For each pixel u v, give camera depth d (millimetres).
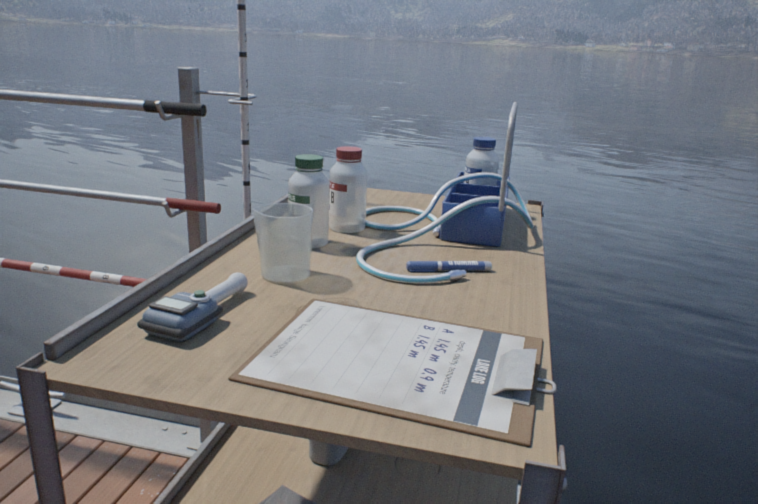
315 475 1039
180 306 724
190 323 718
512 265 1029
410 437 570
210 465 1050
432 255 1058
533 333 789
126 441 1935
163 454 1887
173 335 706
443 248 1096
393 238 1137
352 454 1096
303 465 1062
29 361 648
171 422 2039
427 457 557
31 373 632
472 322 812
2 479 1751
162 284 863
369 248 1046
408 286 919
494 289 924
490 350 729
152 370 660
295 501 966
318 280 925
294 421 585
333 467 1061
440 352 719
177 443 1937
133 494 1720
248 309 817
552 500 535
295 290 885
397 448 561
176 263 904
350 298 867
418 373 671
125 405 2067
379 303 855
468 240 1123
